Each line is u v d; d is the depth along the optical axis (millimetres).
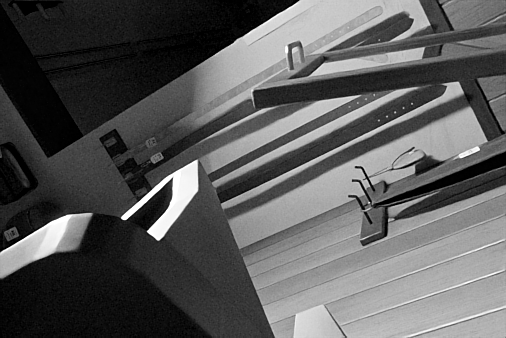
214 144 1623
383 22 1379
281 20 1446
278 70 1449
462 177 1125
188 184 100
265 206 1643
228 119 1530
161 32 4456
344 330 903
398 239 1130
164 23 4597
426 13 1338
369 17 1337
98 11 3666
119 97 3412
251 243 1700
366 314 914
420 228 1123
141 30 4134
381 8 1320
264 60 1497
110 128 1705
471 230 992
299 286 1180
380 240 1176
